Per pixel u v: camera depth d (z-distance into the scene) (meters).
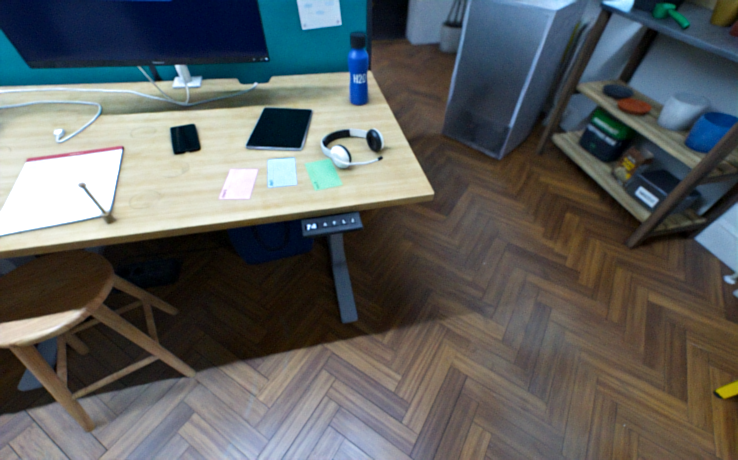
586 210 1.947
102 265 0.988
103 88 1.205
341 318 1.403
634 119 1.714
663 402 1.256
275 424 1.164
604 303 1.528
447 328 1.419
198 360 1.306
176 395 1.221
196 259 1.633
